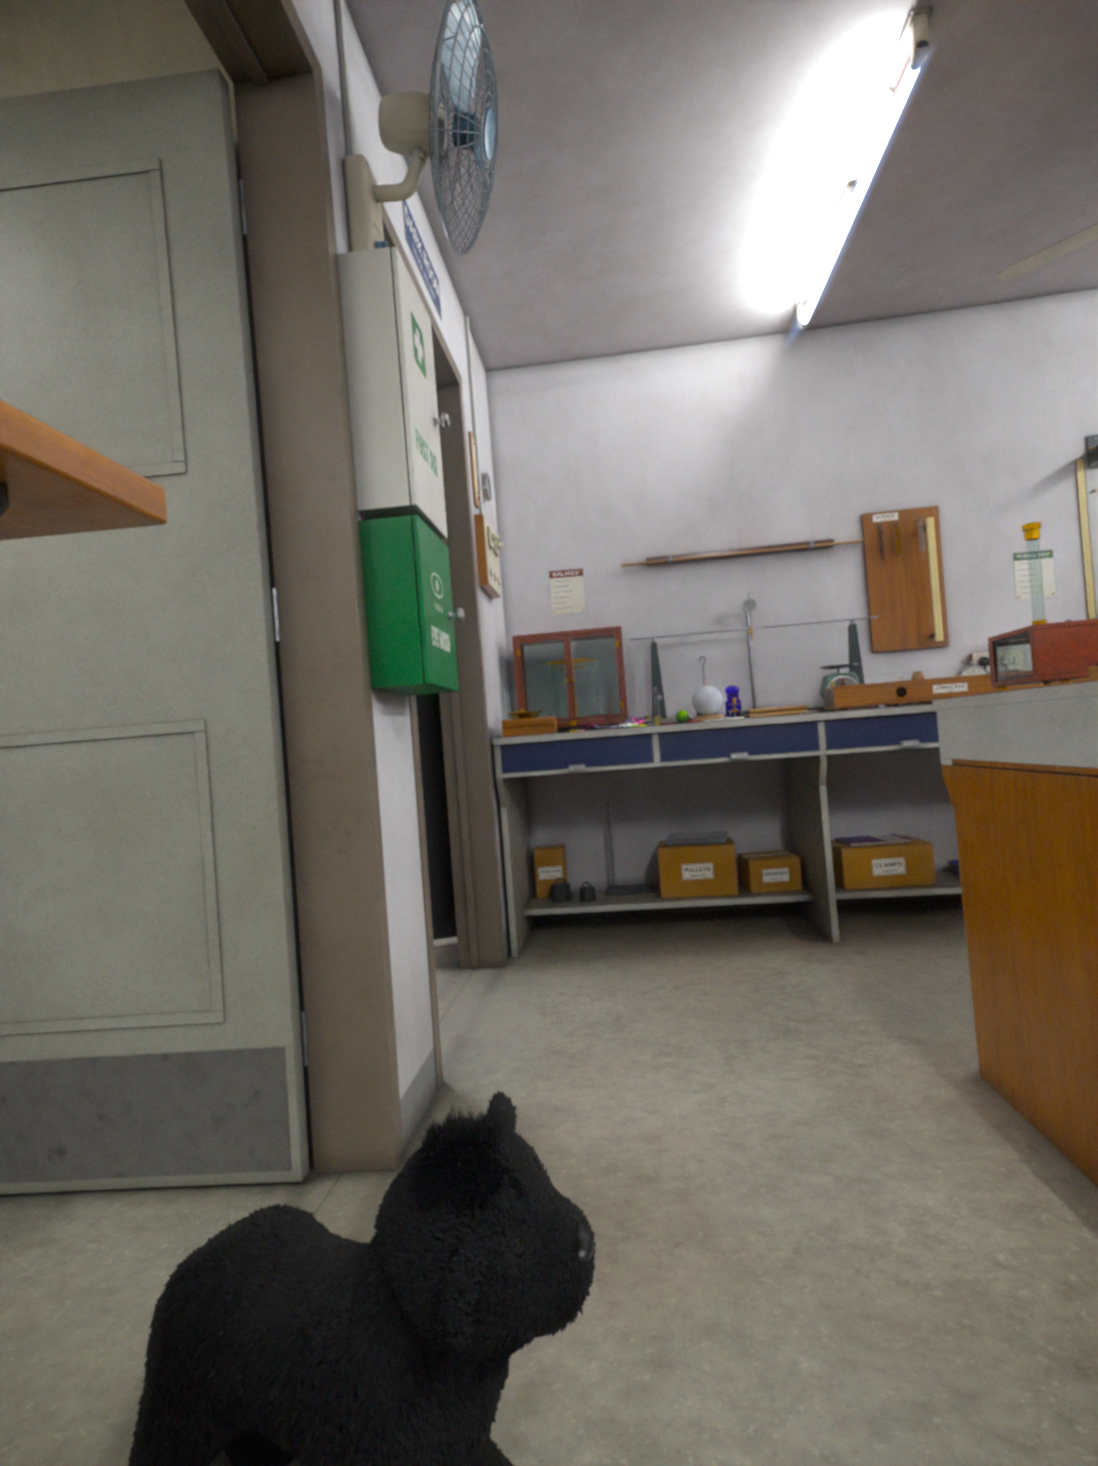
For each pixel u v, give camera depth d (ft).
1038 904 4.566
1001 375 10.844
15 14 5.516
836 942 9.133
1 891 5.010
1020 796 4.665
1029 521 10.789
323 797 4.954
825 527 11.051
